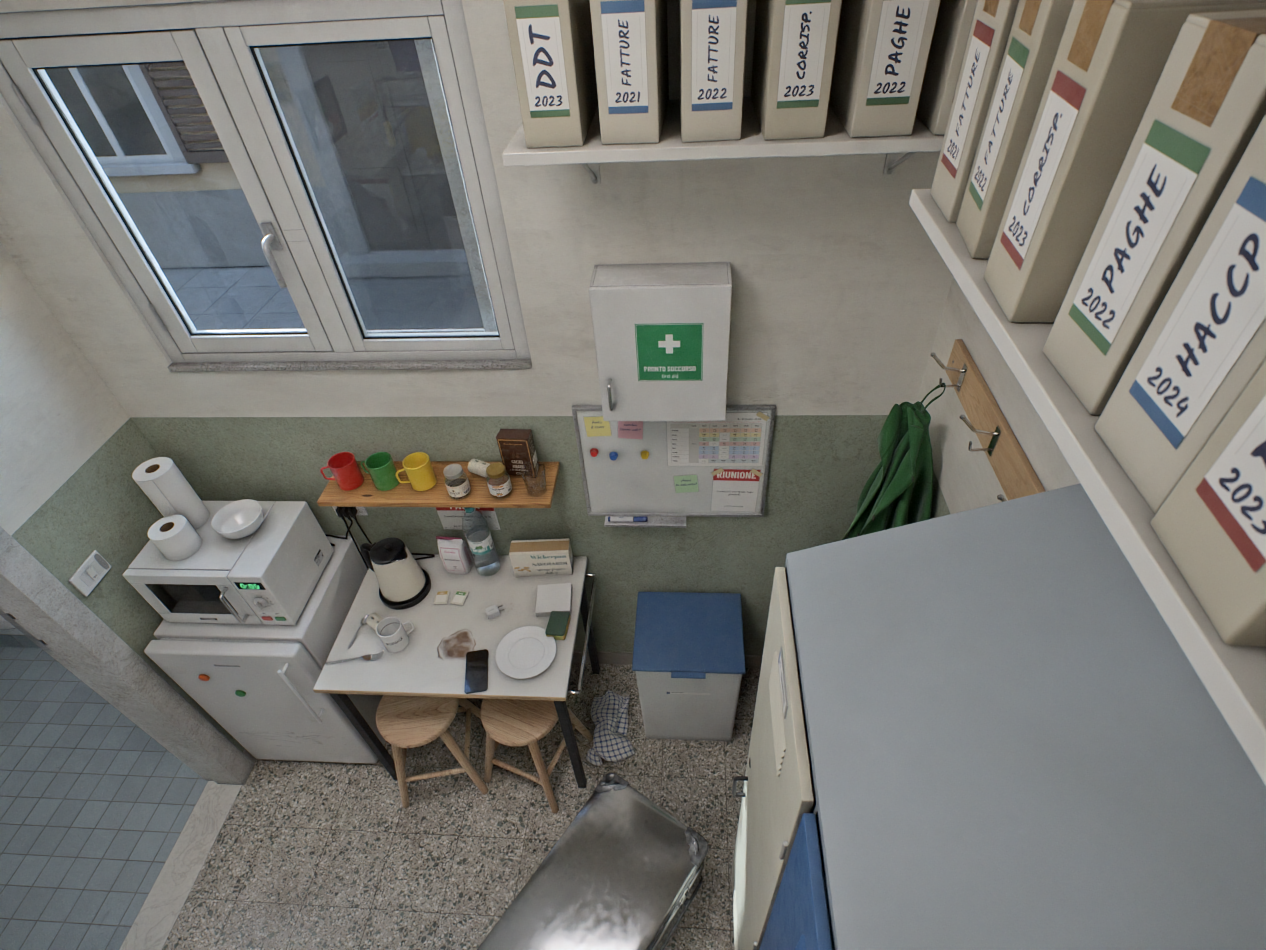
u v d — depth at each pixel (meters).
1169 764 0.681
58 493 1.874
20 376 1.767
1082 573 0.855
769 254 1.609
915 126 1.173
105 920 2.323
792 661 0.970
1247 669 0.393
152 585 2.069
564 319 1.768
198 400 2.046
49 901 2.377
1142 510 0.488
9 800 2.652
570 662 2.122
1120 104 0.541
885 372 1.821
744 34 1.058
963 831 0.719
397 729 2.308
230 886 2.381
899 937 0.681
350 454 2.060
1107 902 0.630
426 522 2.379
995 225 0.762
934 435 1.738
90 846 2.507
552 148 1.190
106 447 2.027
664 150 1.162
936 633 0.886
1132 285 0.513
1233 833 0.624
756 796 1.391
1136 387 0.502
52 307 1.843
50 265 1.752
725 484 2.136
